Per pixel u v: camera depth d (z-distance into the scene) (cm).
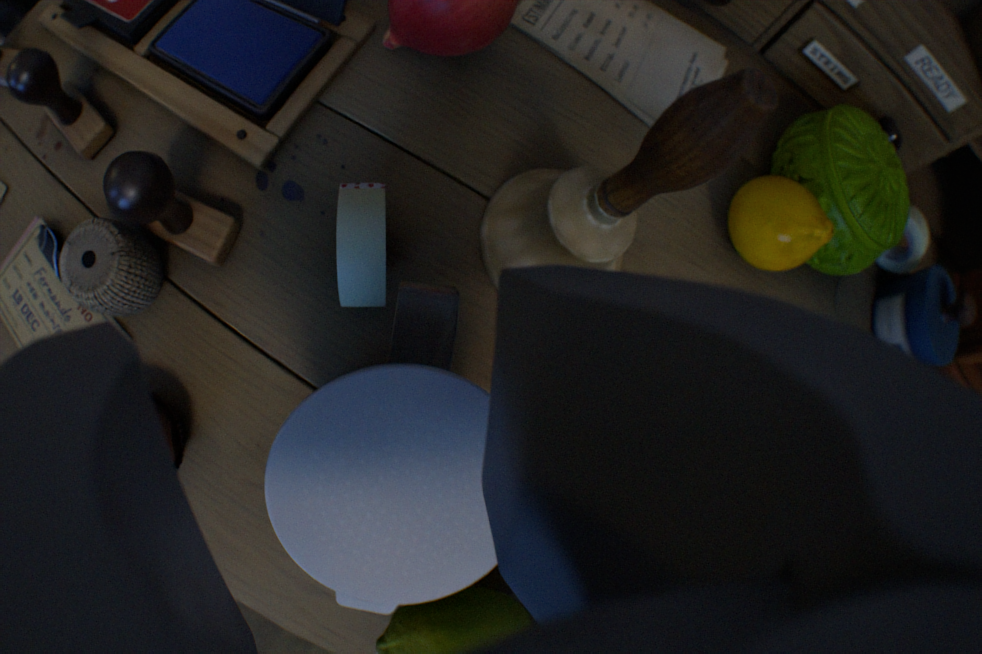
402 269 23.2
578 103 26.5
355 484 11.7
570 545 5.8
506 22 23.2
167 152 25.2
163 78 25.9
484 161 25.2
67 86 24.7
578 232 18.1
